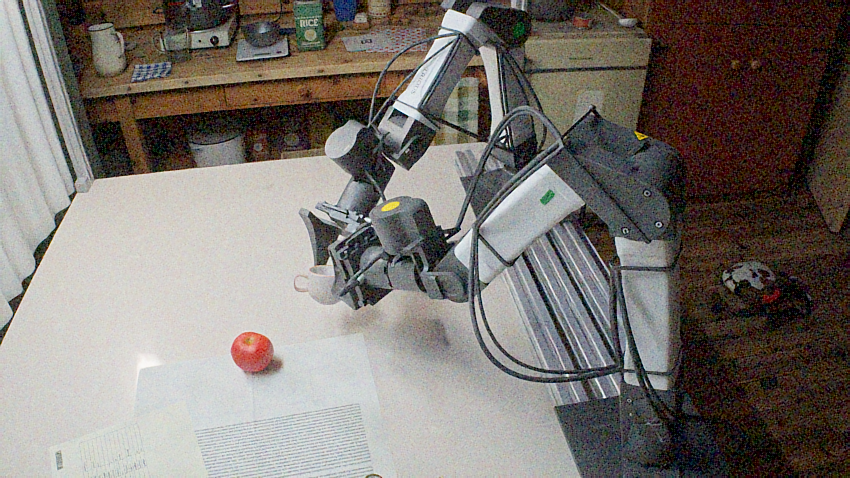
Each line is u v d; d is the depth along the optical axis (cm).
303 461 81.2
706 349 205.3
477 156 149.4
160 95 203.3
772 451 170.3
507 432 85.1
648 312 62.4
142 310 105.4
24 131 117.9
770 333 210.5
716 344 207.1
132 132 208.3
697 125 247.8
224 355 96.9
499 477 79.2
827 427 175.8
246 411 87.9
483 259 69.0
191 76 197.5
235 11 248.0
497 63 99.5
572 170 55.7
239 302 107.2
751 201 281.9
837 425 176.1
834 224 257.4
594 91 222.6
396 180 140.4
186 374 93.5
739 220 268.8
